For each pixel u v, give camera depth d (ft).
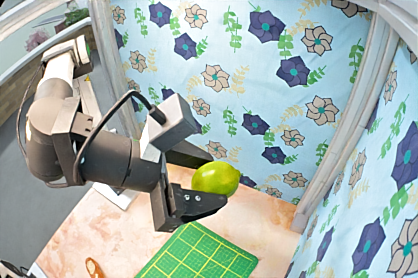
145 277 1.514
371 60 0.767
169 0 1.192
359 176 0.868
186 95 1.705
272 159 1.715
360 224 0.642
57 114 0.587
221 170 0.968
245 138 1.709
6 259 3.037
